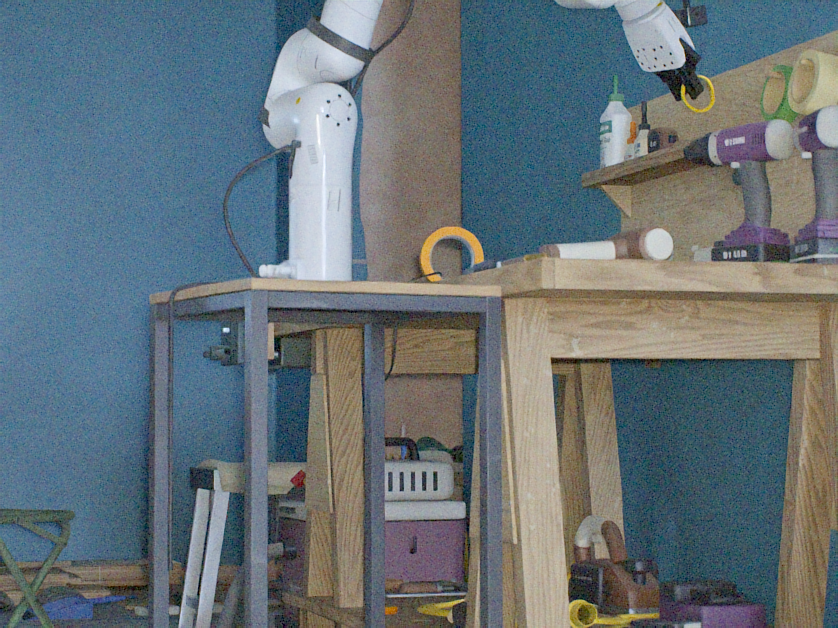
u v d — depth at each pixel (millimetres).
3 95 7437
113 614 6465
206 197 7649
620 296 3110
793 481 3342
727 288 2879
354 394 4089
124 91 7574
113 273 7527
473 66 5492
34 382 7418
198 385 7603
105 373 7499
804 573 3355
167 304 3020
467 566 5237
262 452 2727
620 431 4484
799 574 3352
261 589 2717
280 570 7585
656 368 4301
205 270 7633
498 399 2907
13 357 7400
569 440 4355
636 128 4226
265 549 2722
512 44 5194
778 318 3243
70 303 7473
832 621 3560
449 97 6794
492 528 2892
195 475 5509
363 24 3017
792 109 3414
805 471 3329
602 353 3147
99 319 7502
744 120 3744
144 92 7597
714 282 2873
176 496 7556
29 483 7394
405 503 5003
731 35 3974
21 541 7374
